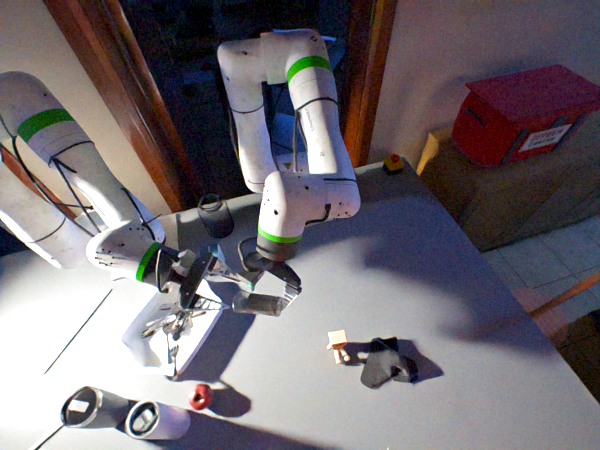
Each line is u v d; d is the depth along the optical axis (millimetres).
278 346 952
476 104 1221
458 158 1366
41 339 986
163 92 1268
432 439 800
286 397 867
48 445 815
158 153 1146
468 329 967
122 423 835
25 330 1005
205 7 2234
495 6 1107
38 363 942
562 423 813
